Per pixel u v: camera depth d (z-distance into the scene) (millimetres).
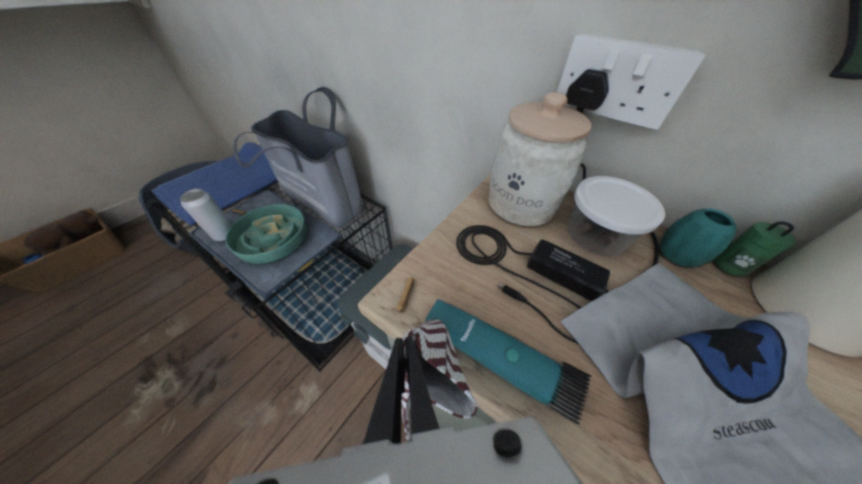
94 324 1160
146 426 922
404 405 219
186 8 990
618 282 376
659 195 437
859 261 272
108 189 1473
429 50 524
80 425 919
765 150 338
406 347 158
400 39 548
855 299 278
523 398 274
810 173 327
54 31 1142
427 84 572
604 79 349
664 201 438
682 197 420
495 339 279
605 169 462
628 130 410
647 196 394
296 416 953
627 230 351
